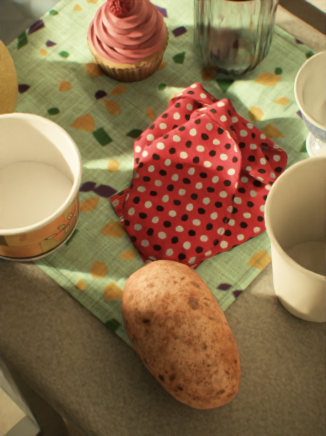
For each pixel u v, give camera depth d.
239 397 0.629
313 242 0.675
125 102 0.741
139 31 0.711
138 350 0.609
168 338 0.589
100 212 0.695
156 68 0.750
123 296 0.626
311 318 0.647
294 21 0.779
